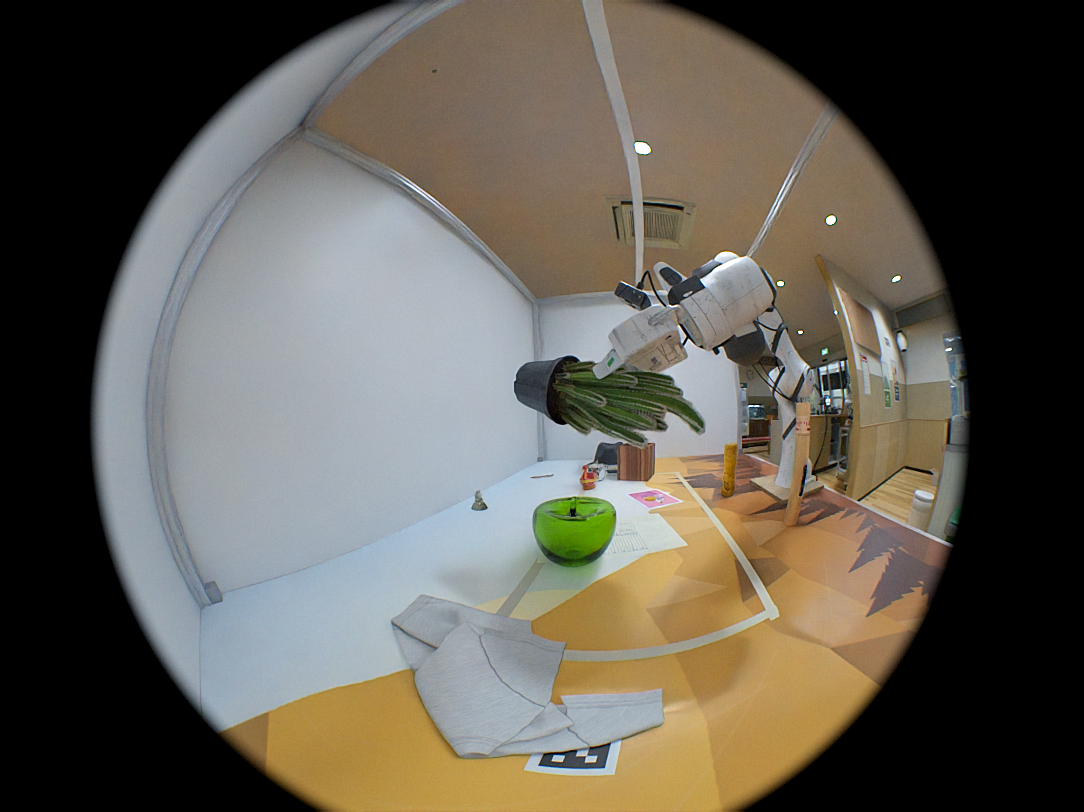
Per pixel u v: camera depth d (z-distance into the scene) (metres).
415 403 0.667
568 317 1.588
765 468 0.780
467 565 0.435
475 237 0.873
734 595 0.204
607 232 2.035
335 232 0.304
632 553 0.441
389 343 0.565
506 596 0.339
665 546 0.438
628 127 0.206
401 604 0.280
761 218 0.763
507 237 2.188
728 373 1.272
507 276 1.235
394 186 0.411
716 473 0.906
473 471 0.937
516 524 0.650
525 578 0.394
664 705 0.068
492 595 0.341
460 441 0.869
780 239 0.827
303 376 0.332
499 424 1.153
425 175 1.030
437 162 0.910
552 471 1.311
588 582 0.366
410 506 0.621
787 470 0.474
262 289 0.170
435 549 0.491
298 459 0.319
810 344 3.022
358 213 0.343
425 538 0.542
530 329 1.580
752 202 0.642
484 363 1.037
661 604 0.263
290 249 0.199
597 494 0.872
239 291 0.107
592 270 2.916
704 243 1.746
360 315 0.462
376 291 0.495
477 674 0.148
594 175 1.181
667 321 0.236
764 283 0.179
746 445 5.515
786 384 0.483
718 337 0.256
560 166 1.112
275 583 0.160
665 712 0.056
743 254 1.573
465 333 0.902
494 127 0.622
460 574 0.400
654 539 0.481
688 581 0.297
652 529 0.533
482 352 1.021
